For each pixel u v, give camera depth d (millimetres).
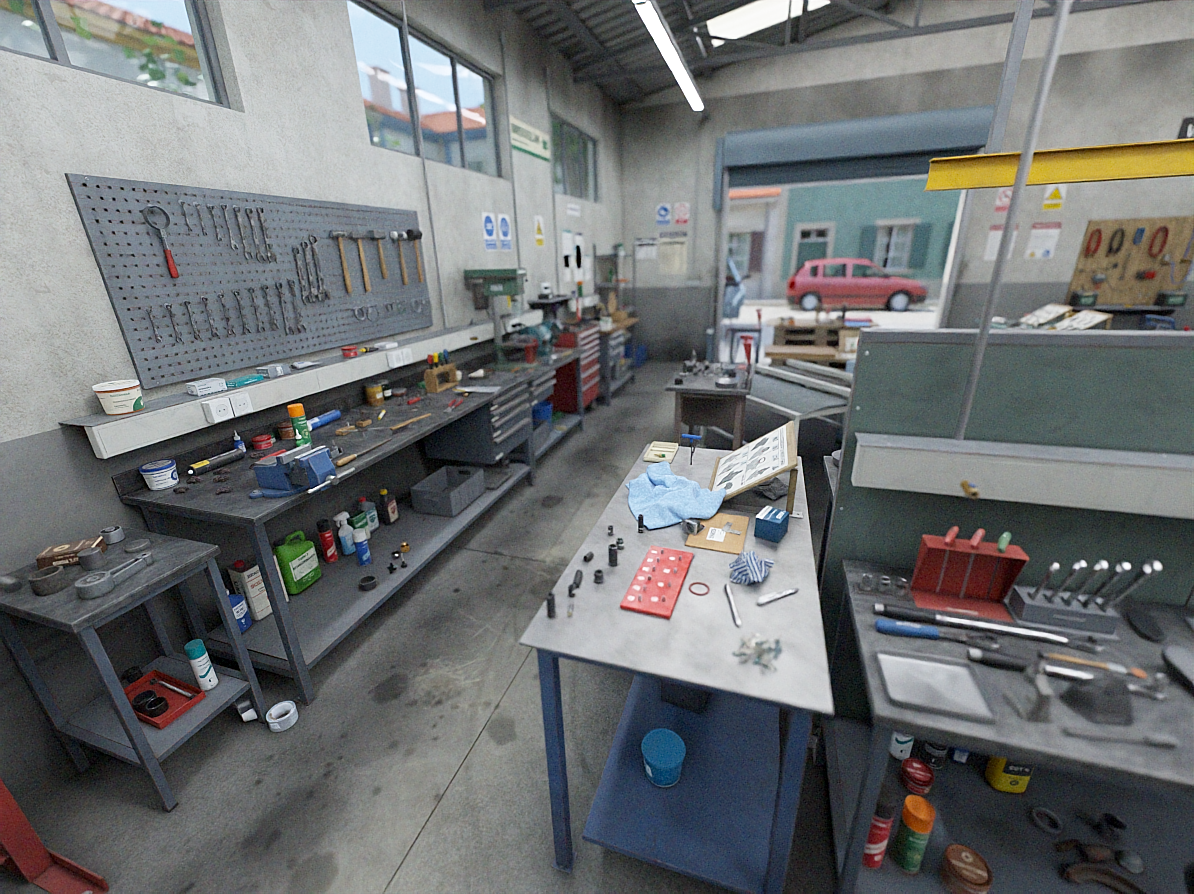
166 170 2005
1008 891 1239
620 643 1177
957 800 1445
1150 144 2211
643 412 5826
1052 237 6416
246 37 2254
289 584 2493
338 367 2675
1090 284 6446
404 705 2083
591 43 5222
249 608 2327
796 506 1776
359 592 2521
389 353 2996
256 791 1761
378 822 1651
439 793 1734
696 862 1354
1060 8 972
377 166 3049
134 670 1959
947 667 1128
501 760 1841
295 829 1638
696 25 5201
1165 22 5499
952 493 1299
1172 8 5449
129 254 1897
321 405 2794
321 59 2623
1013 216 1099
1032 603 1236
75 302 1777
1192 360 1135
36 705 1771
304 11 2509
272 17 2358
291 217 2517
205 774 1826
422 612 2631
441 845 1580
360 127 2902
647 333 8475
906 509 1444
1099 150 2271
